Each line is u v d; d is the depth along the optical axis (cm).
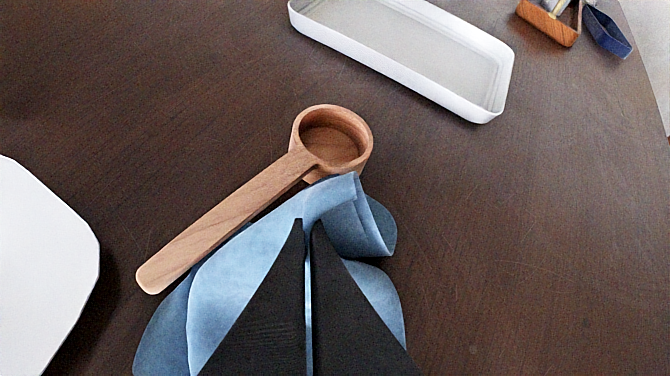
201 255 15.8
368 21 33.7
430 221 22.6
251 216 17.5
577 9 50.1
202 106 23.6
